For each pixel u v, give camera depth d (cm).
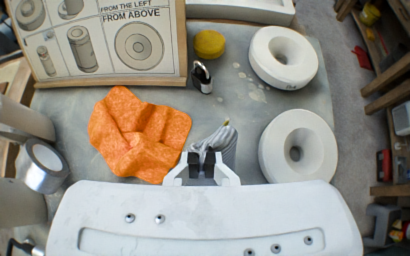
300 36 33.3
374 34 113.5
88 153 34.6
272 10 38.2
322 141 27.8
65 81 37.1
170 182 13.0
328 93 34.7
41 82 38.4
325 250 7.3
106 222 9.3
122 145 32.9
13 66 43.5
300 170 27.9
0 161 34.9
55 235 7.9
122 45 30.9
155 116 35.1
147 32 28.8
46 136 32.5
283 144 28.2
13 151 36.7
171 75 35.2
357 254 6.1
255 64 33.4
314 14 145.7
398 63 73.7
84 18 26.5
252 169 32.1
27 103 41.1
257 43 33.1
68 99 38.2
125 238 8.8
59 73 36.4
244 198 10.9
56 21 26.3
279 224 9.2
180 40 29.7
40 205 30.2
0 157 35.2
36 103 39.1
